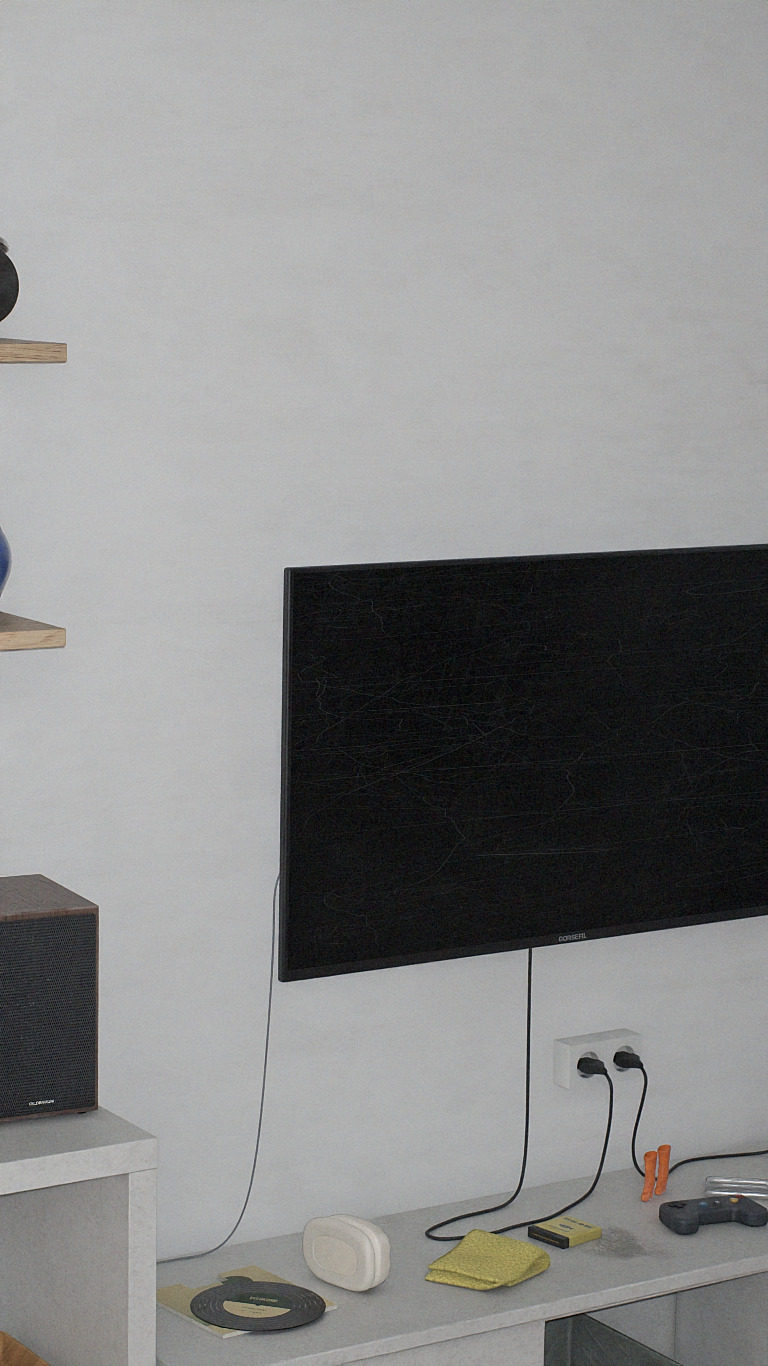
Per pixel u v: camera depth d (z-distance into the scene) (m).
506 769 4.058
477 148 3.994
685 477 4.269
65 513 3.727
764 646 4.285
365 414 3.953
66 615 3.747
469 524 4.071
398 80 3.910
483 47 3.977
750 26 4.222
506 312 4.057
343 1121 4.092
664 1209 4.111
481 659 4.010
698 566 4.196
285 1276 3.878
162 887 3.880
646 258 4.176
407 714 3.955
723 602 4.231
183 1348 3.617
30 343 3.416
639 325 4.186
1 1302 3.769
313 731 3.876
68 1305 3.601
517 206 4.043
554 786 4.108
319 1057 4.055
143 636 3.813
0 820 3.736
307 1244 3.868
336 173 3.877
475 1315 3.749
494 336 4.051
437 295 3.991
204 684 3.873
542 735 4.084
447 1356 3.736
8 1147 3.401
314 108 3.845
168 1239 3.960
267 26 3.790
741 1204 4.134
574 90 4.069
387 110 3.907
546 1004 4.261
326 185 3.871
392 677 3.933
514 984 4.224
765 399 4.332
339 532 3.956
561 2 4.037
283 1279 3.851
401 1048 4.129
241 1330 3.666
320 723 3.881
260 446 3.870
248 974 3.972
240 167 3.797
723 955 4.434
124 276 3.727
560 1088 4.296
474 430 4.054
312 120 3.846
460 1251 3.922
